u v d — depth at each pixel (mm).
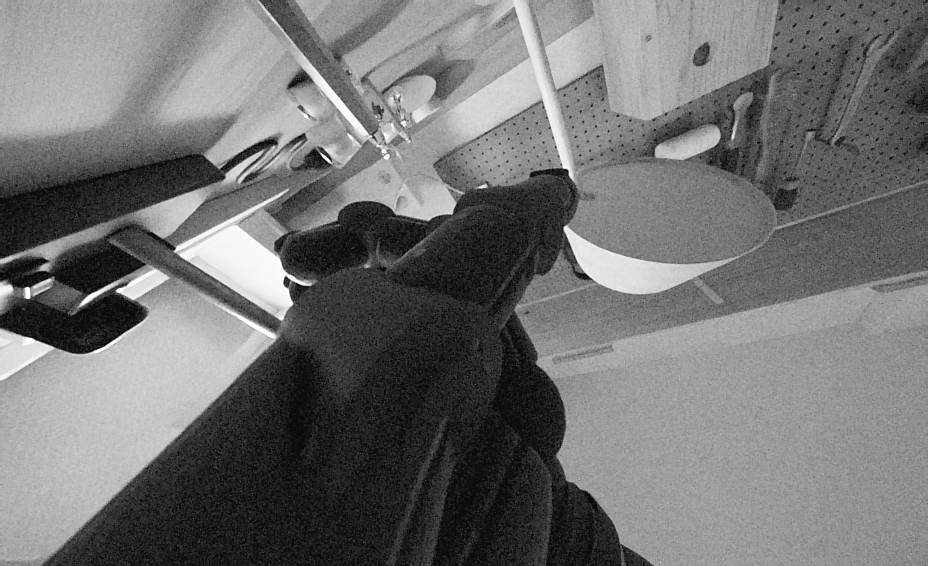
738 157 500
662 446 952
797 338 975
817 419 802
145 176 130
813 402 833
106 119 90
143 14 67
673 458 912
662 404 1049
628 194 267
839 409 793
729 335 1024
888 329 852
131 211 121
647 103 337
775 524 702
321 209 743
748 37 280
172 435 425
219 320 546
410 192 651
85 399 364
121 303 178
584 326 775
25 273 101
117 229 128
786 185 532
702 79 311
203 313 526
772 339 1014
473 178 625
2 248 87
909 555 576
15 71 60
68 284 129
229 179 251
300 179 486
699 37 286
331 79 95
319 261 52
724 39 284
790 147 525
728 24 275
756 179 531
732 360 1033
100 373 384
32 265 102
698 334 1032
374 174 624
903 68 410
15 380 323
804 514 690
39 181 96
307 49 84
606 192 279
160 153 132
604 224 243
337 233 56
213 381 412
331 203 727
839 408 794
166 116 109
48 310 156
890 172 542
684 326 632
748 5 263
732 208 214
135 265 153
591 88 485
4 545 281
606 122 522
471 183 634
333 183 647
